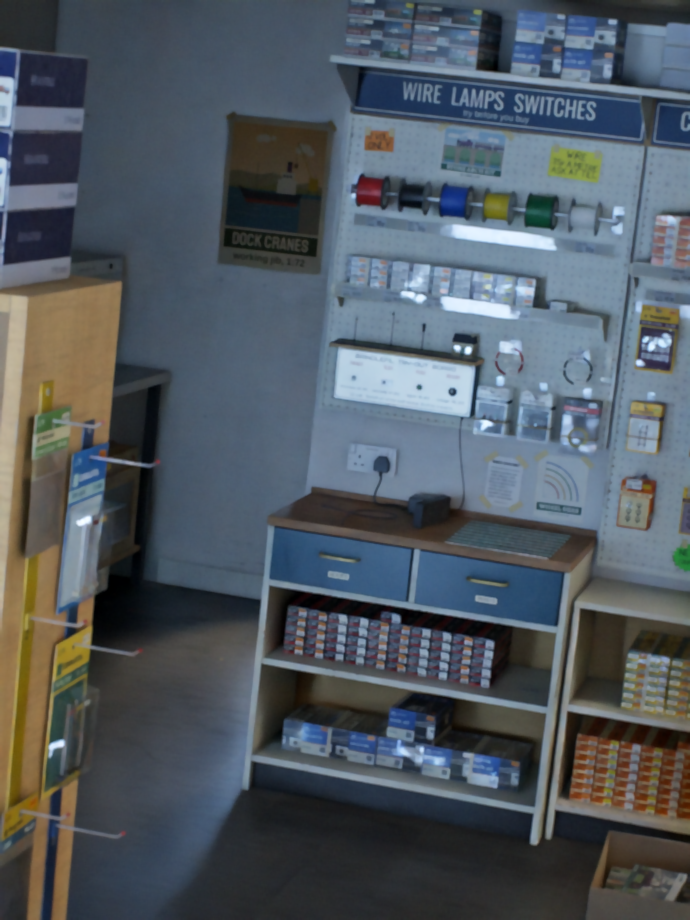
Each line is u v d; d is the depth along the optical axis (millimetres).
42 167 2480
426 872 5983
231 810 6311
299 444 8724
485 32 6225
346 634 6472
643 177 6387
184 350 8796
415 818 6414
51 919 2718
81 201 8823
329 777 6474
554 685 6218
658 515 6510
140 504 8826
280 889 5743
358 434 6715
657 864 5094
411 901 5758
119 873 5733
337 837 6183
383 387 6583
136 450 8731
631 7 8144
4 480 2402
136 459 8748
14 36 8381
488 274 6411
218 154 8648
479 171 6481
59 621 2487
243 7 8541
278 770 6512
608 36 6153
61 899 2742
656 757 6299
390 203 6565
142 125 8713
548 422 6441
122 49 8692
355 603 6621
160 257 8768
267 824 6227
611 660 6594
